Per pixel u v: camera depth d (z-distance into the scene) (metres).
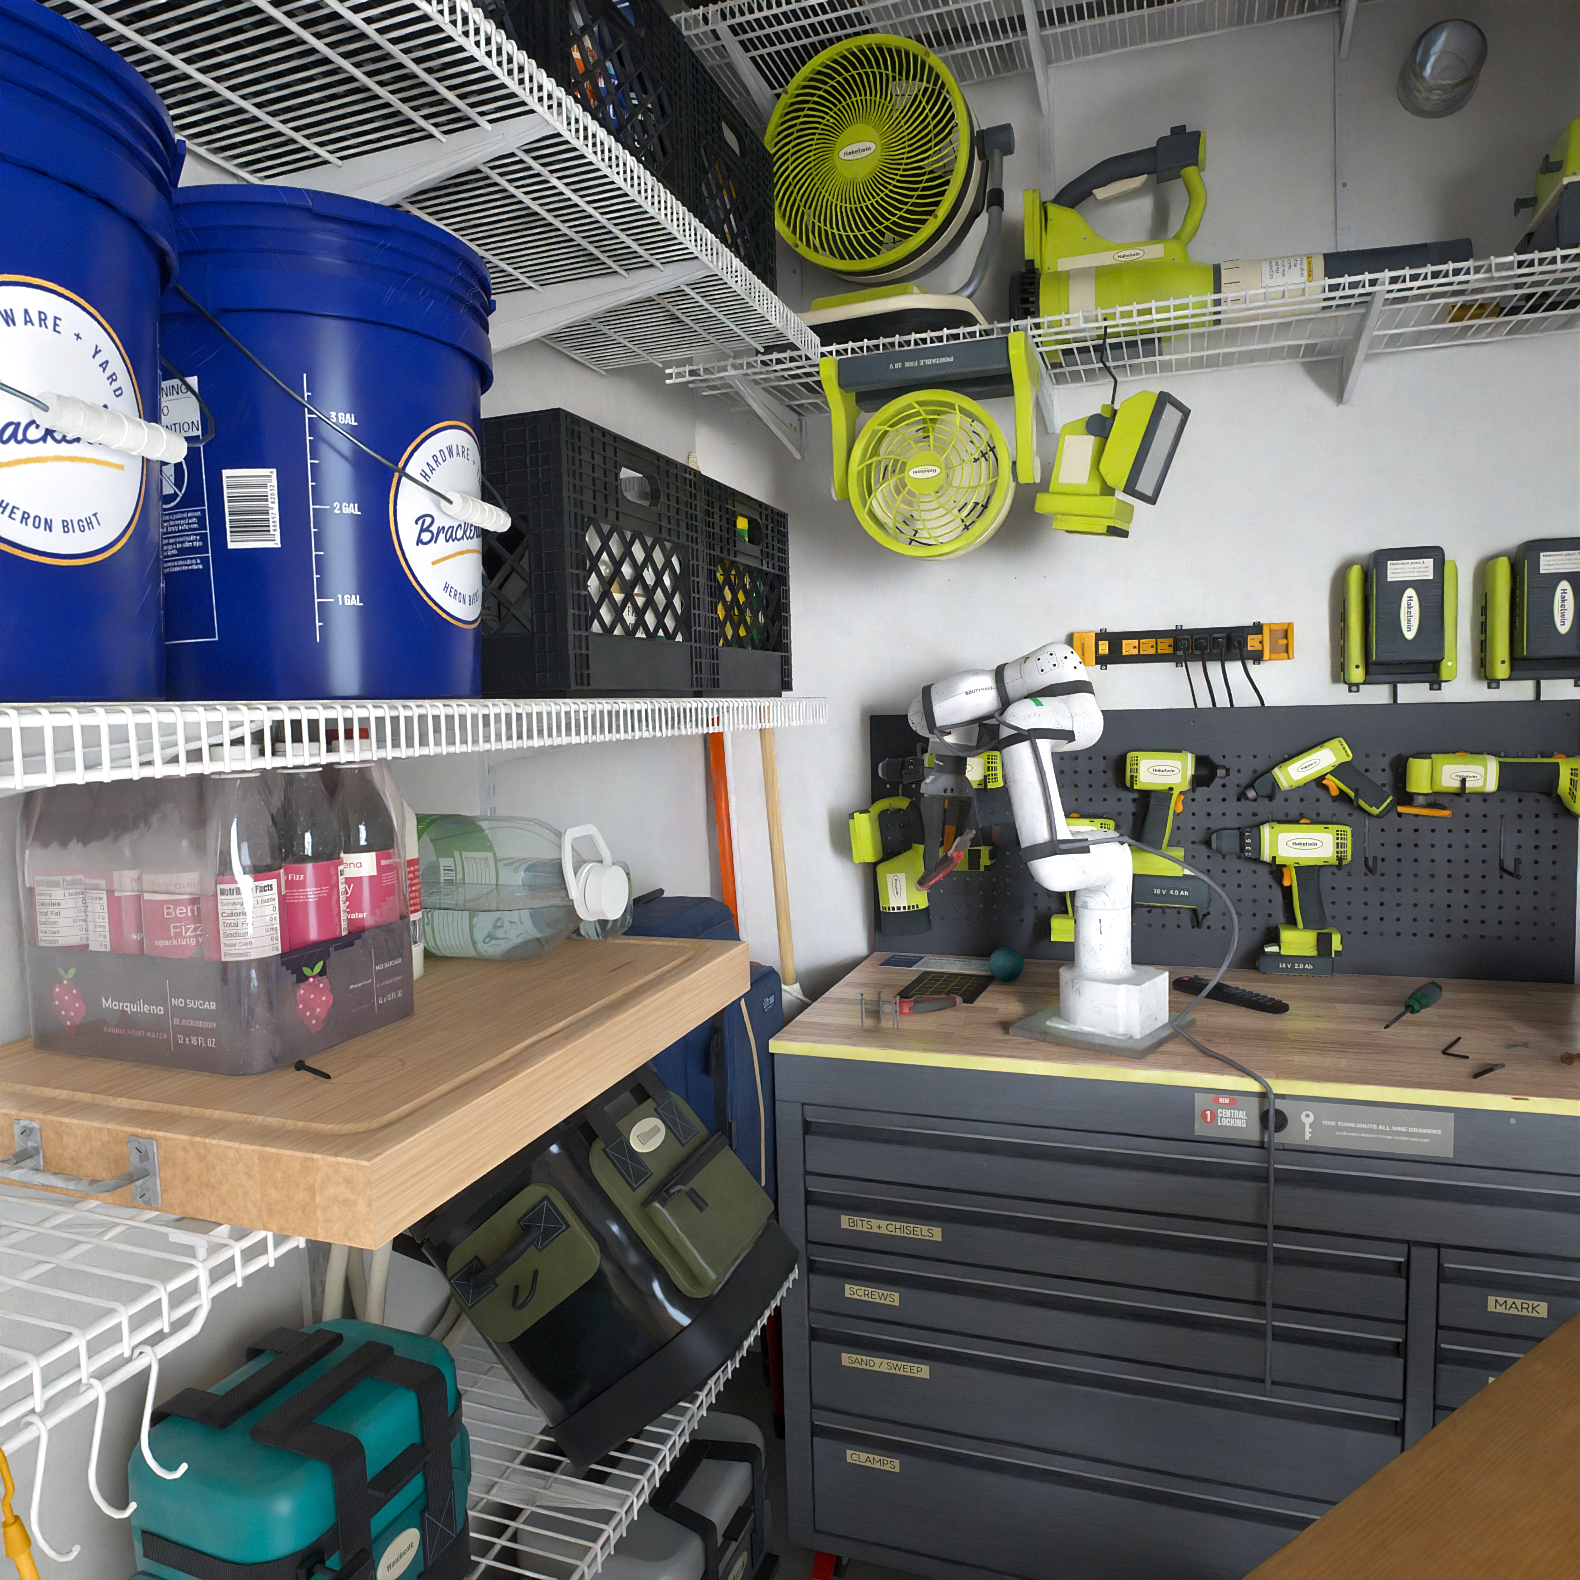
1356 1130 1.371
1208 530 1.957
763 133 2.174
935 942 2.136
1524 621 1.695
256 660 0.820
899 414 1.697
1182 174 1.799
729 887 2.219
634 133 1.341
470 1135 0.726
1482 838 1.812
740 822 2.300
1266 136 1.878
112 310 0.631
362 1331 1.053
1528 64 1.742
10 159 0.563
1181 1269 1.457
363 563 0.839
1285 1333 1.438
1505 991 1.754
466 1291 1.159
